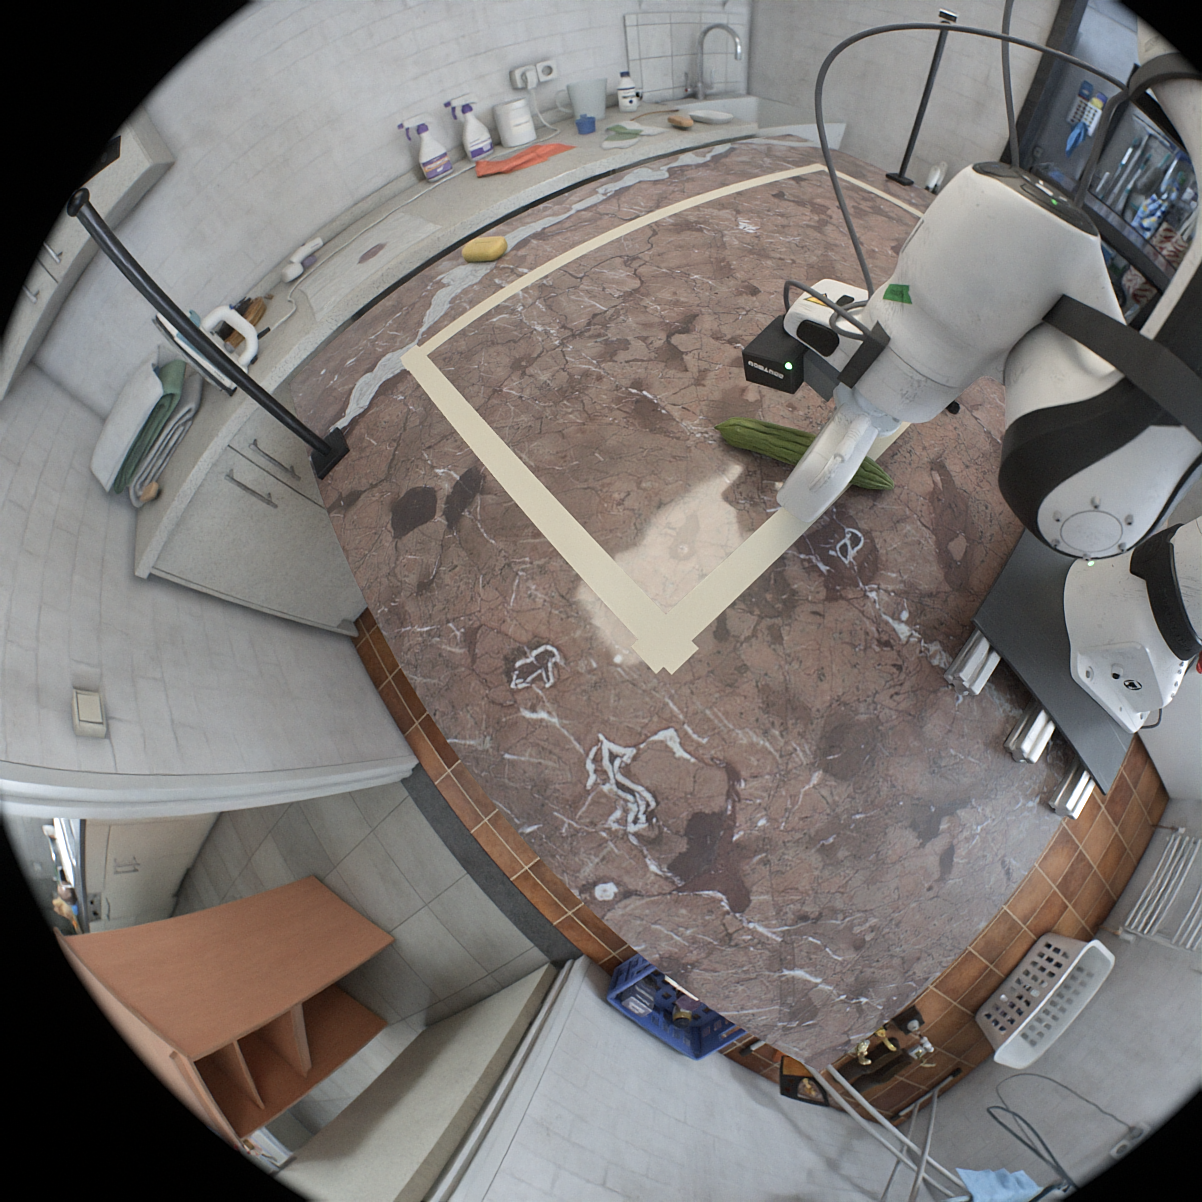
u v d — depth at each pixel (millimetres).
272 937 559
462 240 986
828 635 362
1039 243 100
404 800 1099
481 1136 221
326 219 590
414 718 1179
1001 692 341
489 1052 500
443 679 356
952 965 884
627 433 424
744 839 315
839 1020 250
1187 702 739
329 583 1000
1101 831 966
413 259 557
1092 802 1010
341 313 526
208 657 554
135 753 243
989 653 328
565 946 968
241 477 570
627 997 790
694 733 342
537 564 386
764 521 394
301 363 543
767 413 429
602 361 456
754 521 394
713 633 365
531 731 343
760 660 358
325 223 598
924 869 297
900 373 213
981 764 322
